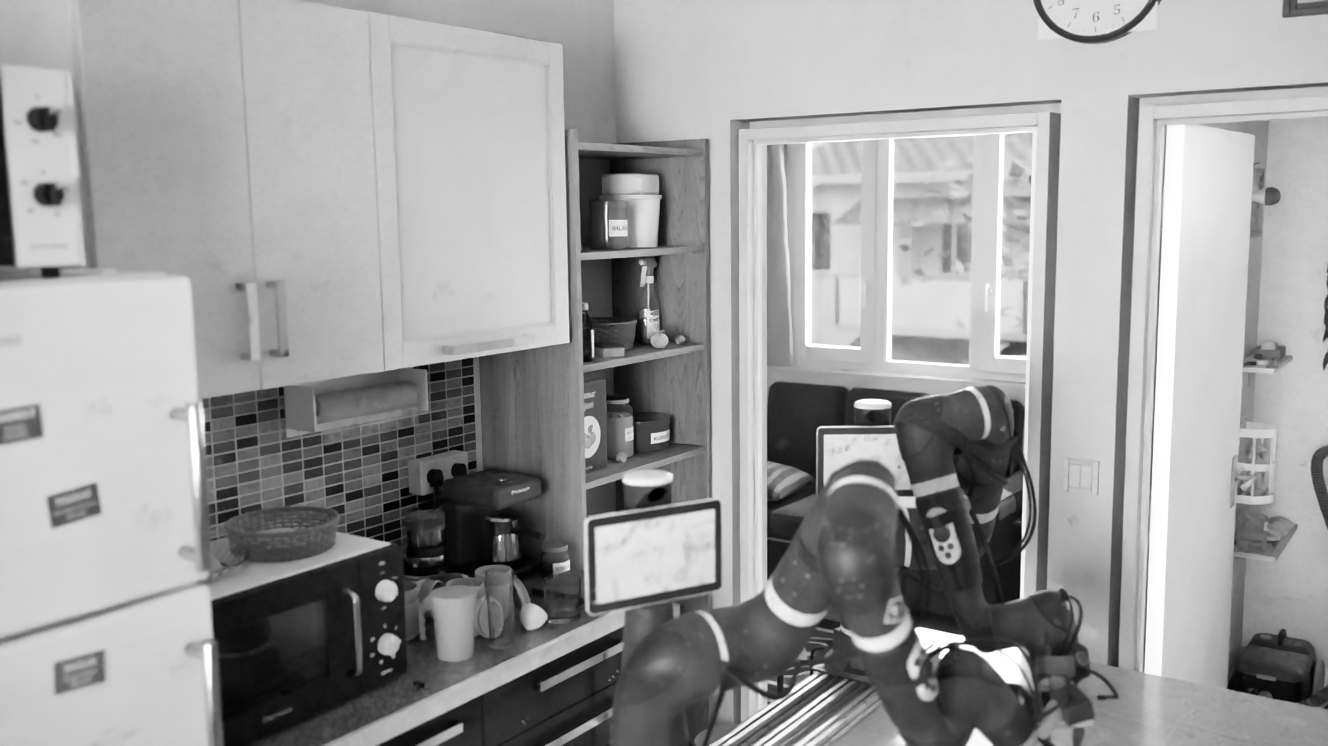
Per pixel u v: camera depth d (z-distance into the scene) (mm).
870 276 6130
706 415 3486
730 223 3410
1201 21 2661
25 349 1555
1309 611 4500
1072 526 2951
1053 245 2959
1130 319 2917
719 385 3494
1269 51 2592
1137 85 2751
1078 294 2879
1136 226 2787
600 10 3503
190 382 1753
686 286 3474
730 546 3536
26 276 1735
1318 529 4451
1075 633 2110
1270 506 4535
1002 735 1925
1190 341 2987
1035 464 2986
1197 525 3178
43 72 1639
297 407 2653
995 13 2916
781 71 3263
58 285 1588
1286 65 2577
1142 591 2907
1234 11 2622
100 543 1656
